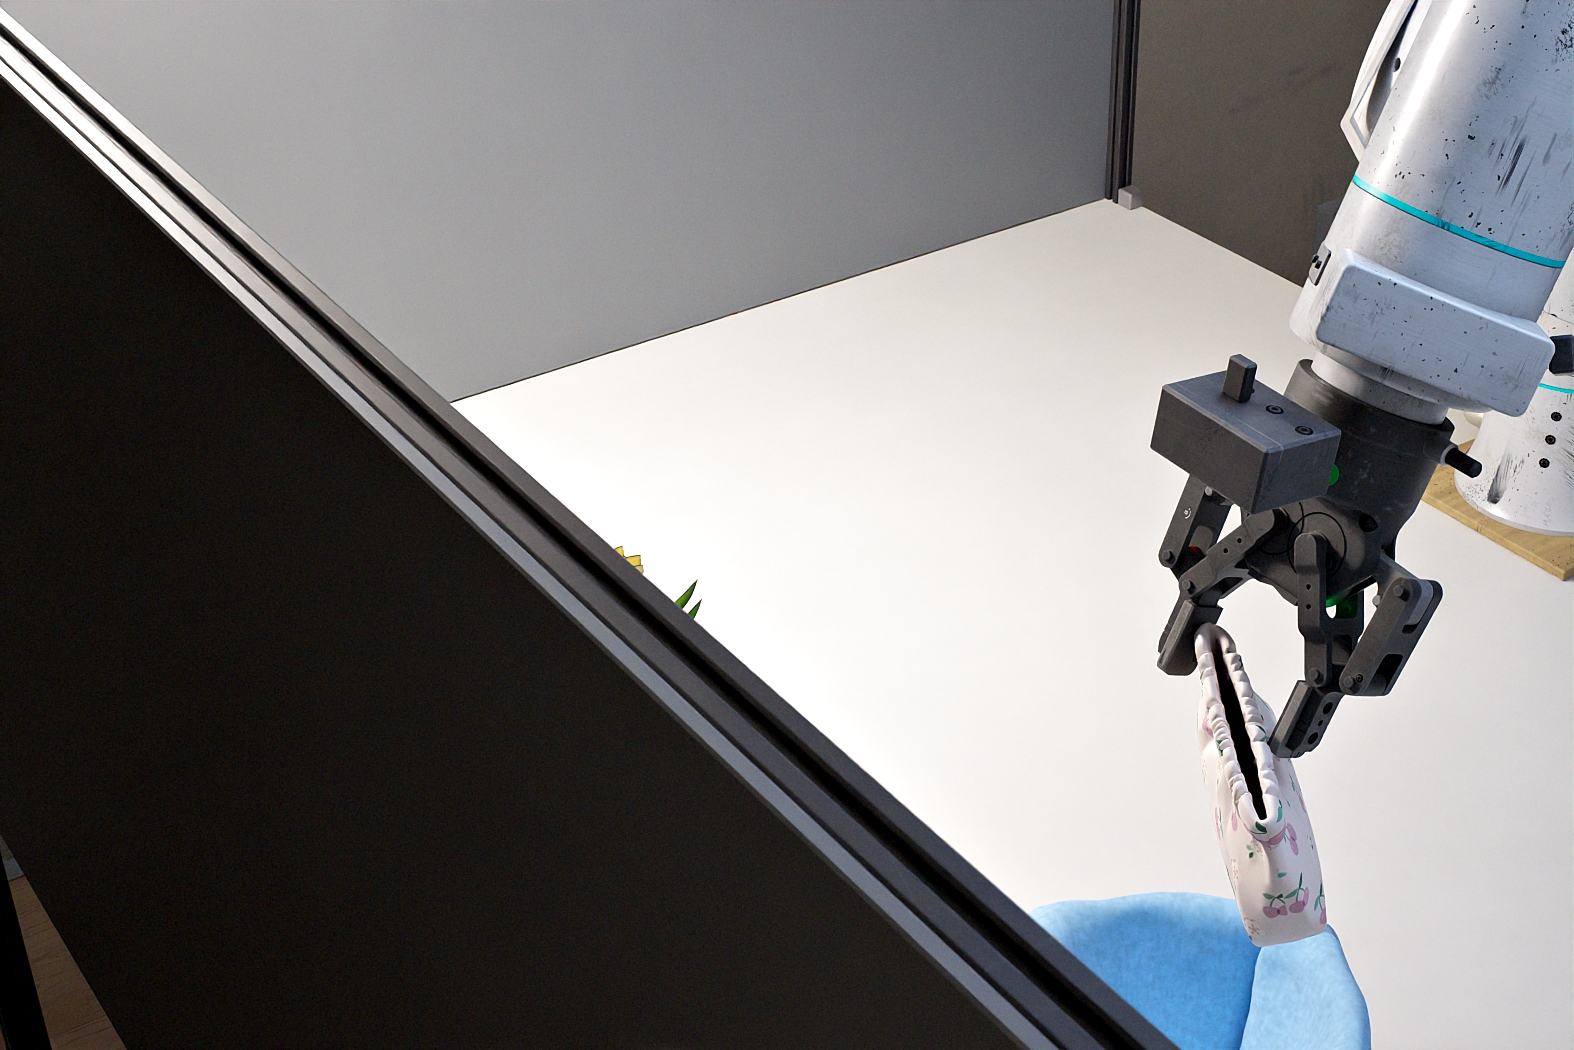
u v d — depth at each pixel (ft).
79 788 4.257
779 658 5.847
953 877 1.671
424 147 6.598
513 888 2.316
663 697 1.864
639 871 2.011
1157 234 7.882
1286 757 3.566
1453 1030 4.691
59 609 3.884
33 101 2.994
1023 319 7.378
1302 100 11.404
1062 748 5.505
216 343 2.607
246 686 2.975
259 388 2.521
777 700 1.856
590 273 7.093
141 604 3.344
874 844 1.704
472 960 2.510
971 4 7.450
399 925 2.713
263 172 6.361
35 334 3.384
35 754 4.560
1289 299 7.447
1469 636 5.848
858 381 7.061
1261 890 3.541
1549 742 5.475
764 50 7.090
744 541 6.314
